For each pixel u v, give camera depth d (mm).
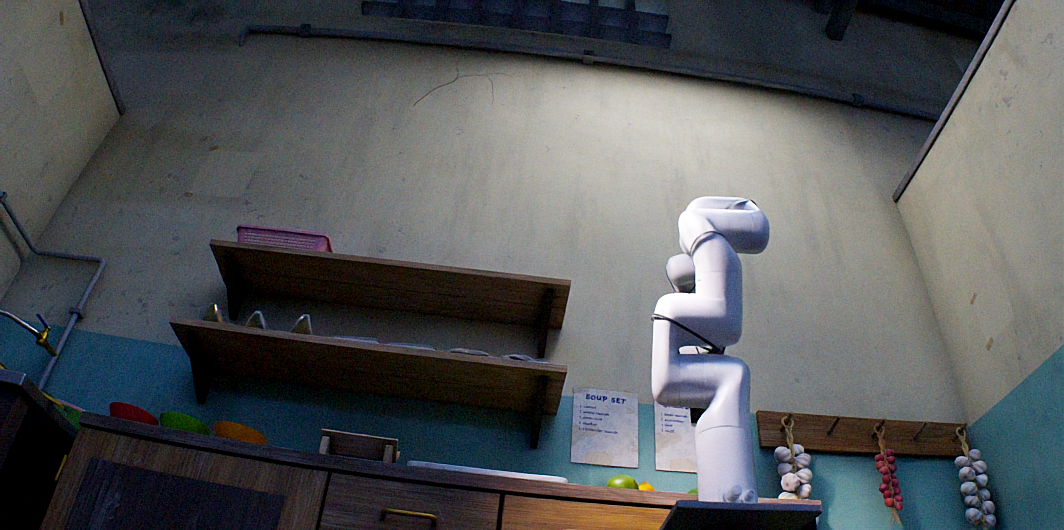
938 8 3666
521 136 2688
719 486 1014
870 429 1945
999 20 1947
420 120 2703
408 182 2475
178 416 1382
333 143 2579
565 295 1977
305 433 1830
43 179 2156
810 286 2321
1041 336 1698
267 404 1873
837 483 1852
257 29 3008
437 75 2906
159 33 3015
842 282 2346
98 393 1829
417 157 2563
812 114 2985
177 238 2223
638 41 3386
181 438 1322
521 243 2333
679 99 2944
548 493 1328
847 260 2418
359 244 2272
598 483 1813
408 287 2008
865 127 2972
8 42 1838
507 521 1291
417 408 1911
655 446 1890
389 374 1820
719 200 1370
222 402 1861
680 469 1850
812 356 2132
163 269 2135
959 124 2214
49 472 1597
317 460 1327
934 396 2064
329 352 1758
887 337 2205
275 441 1805
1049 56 1711
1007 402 1815
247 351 1798
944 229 2281
